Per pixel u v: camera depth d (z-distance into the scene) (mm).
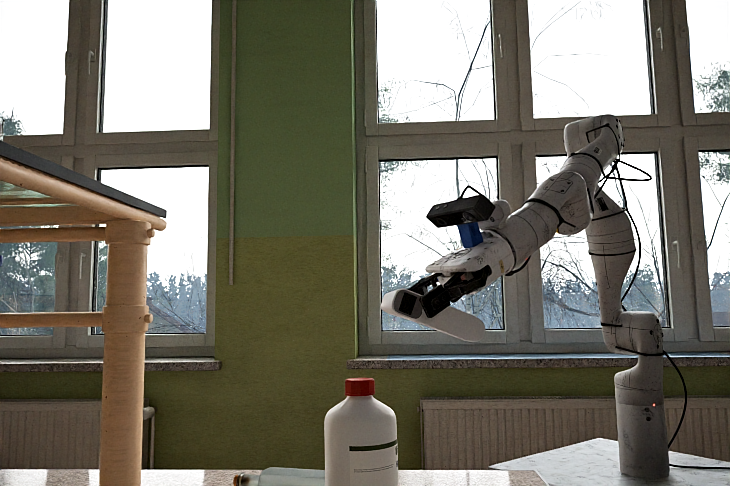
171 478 1056
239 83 2754
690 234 2753
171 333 2863
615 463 1261
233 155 2694
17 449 2499
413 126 2881
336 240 2638
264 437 2556
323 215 2655
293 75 2742
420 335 2761
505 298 2757
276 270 2639
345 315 2597
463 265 796
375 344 2769
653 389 1169
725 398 2341
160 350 2851
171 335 2834
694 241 2734
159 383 2612
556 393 2503
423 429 2519
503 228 866
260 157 2705
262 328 2612
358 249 2849
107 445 806
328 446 708
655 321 1189
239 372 2596
